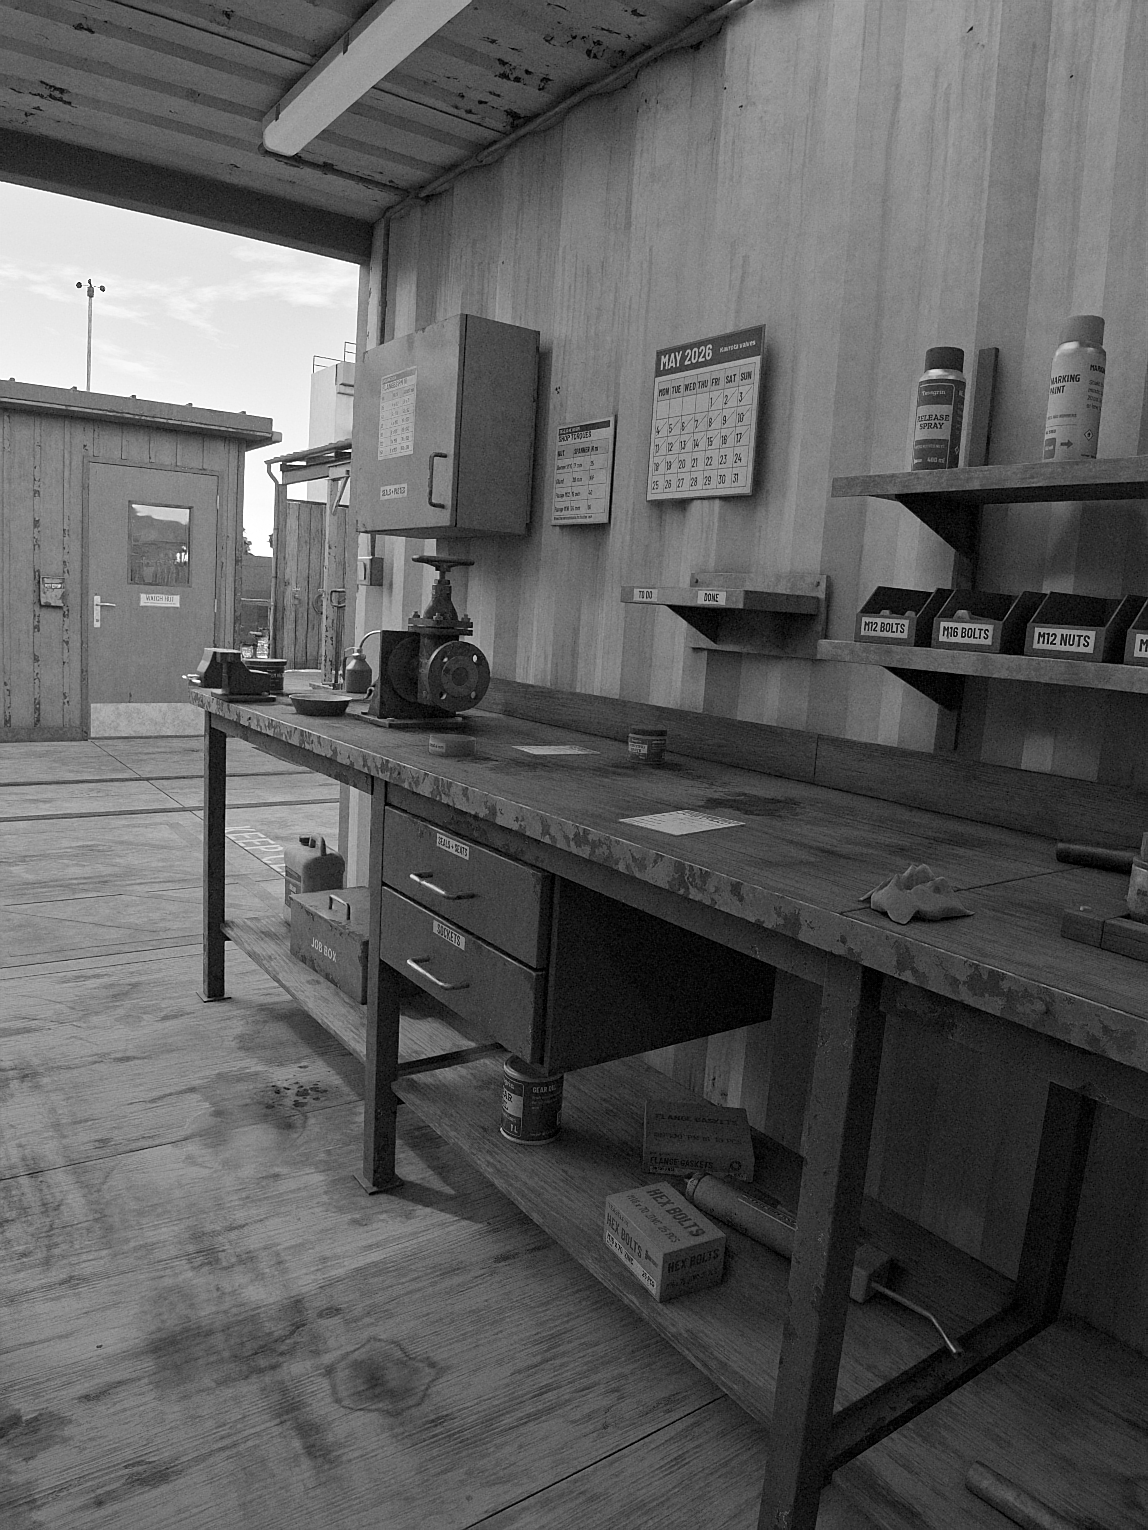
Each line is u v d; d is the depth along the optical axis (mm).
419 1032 2297
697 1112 1907
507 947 1600
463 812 1709
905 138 1689
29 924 3497
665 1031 1690
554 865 1498
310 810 5687
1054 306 1495
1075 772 1470
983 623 1337
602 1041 1613
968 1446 1182
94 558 7478
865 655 1479
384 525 2759
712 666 2089
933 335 1637
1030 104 1494
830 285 1795
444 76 2311
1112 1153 1470
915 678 1554
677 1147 1775
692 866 1191
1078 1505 1096
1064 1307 1533
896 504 1744
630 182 2251
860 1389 1273
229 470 7940
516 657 2731
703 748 2066
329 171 2822
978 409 1559
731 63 1963
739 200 1964
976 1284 1499
